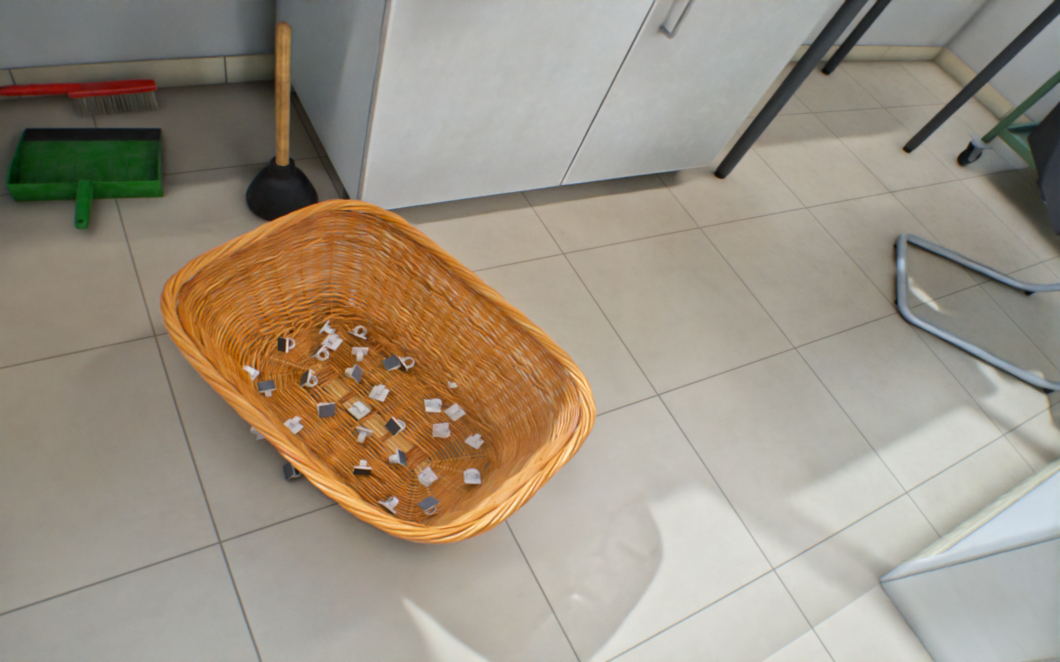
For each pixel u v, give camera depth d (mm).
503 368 1062
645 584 1075
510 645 963
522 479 914
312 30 1183
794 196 1839
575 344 1317
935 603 1108
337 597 934
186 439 998
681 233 1604
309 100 1319
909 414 1476
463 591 989
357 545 983
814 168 1957
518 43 1031
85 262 1115
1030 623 971
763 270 1614
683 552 1127
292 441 809
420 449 1084
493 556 1032
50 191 1145
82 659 804
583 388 964
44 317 1039
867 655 1112
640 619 1040
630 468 1192
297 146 1410
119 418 986
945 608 1093
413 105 1056
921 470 1390
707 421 1301
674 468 1218
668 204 1655
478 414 1141
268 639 879
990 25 2545
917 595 1135
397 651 916
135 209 1204
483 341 1063
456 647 941
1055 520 1014
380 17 908
